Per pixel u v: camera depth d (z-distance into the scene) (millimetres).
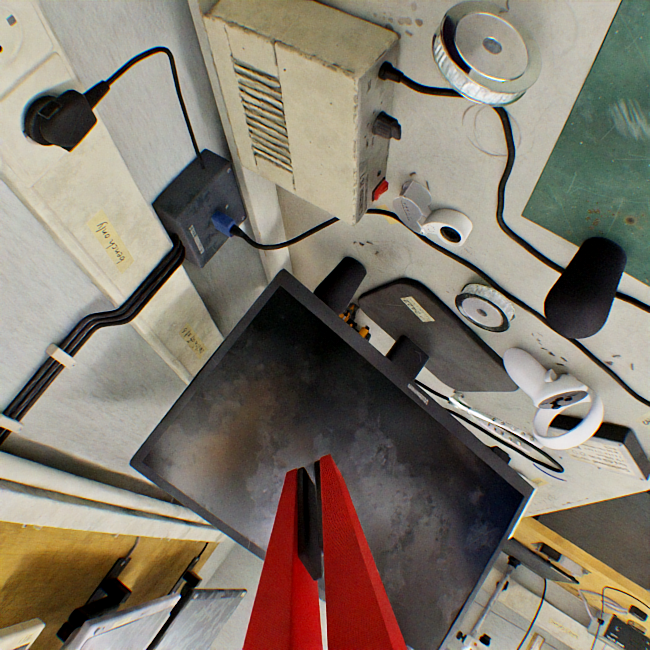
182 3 450
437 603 698
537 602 1840
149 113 494
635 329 500
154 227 547
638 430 647
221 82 465
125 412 762
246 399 635
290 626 86
